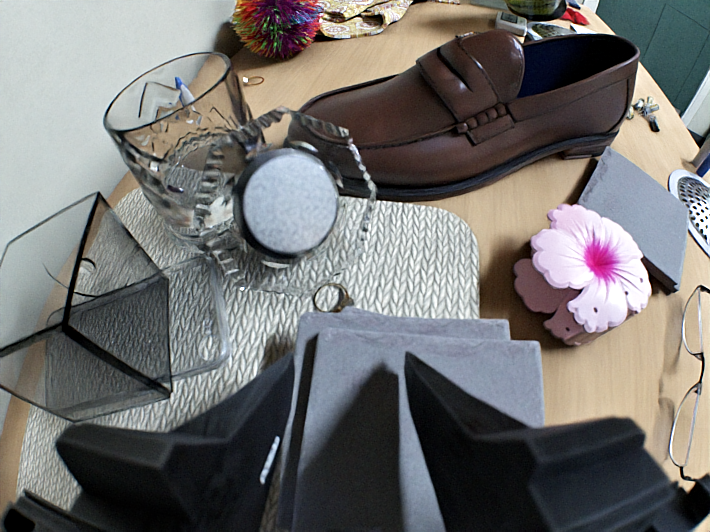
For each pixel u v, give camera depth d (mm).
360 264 189
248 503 69
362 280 184
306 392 130
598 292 140
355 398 122
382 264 189
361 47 342
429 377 98
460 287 180
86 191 213
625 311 135
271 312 176
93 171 215
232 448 64
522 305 177
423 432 96
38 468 118
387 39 354
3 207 136
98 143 212
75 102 175
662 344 157
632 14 1178
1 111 114
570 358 159
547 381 154
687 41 1093
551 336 167
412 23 386
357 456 110
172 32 247
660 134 271
